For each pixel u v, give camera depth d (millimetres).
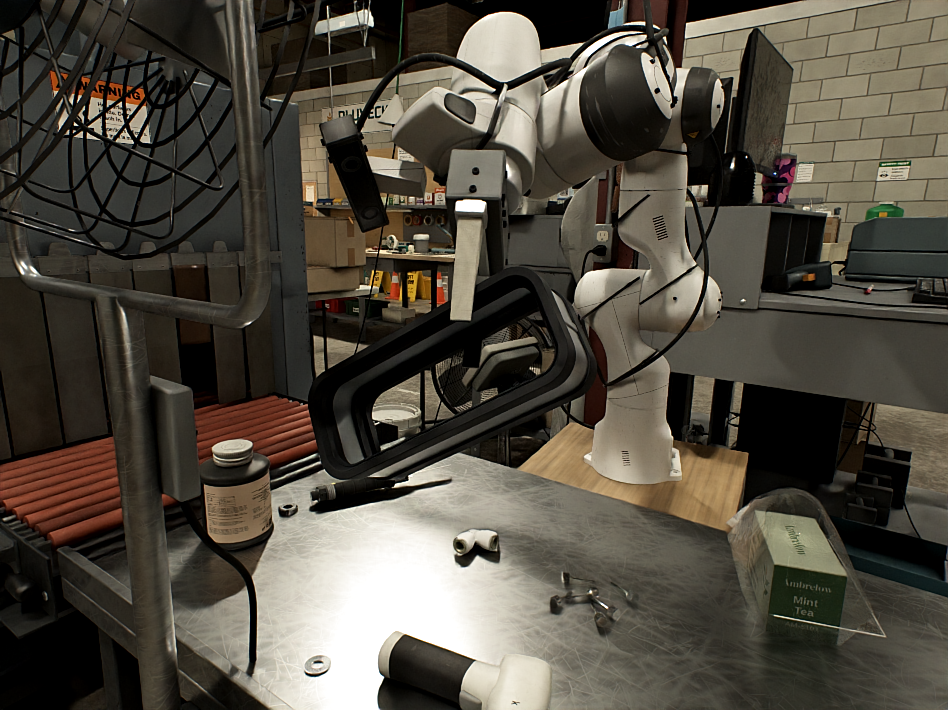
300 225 1431
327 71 11743
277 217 1379
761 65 1486
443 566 748
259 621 644
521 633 630
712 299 1027
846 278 1773
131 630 627
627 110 543
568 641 620
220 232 1272
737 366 1369
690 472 1175
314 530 831
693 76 872
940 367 1159
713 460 1237
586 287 1107
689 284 1028
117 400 448
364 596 688
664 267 1027
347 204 6480
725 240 1332
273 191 1360
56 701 1558
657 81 549
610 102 542
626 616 661
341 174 535
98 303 435
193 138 1200
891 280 1712
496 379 2096
